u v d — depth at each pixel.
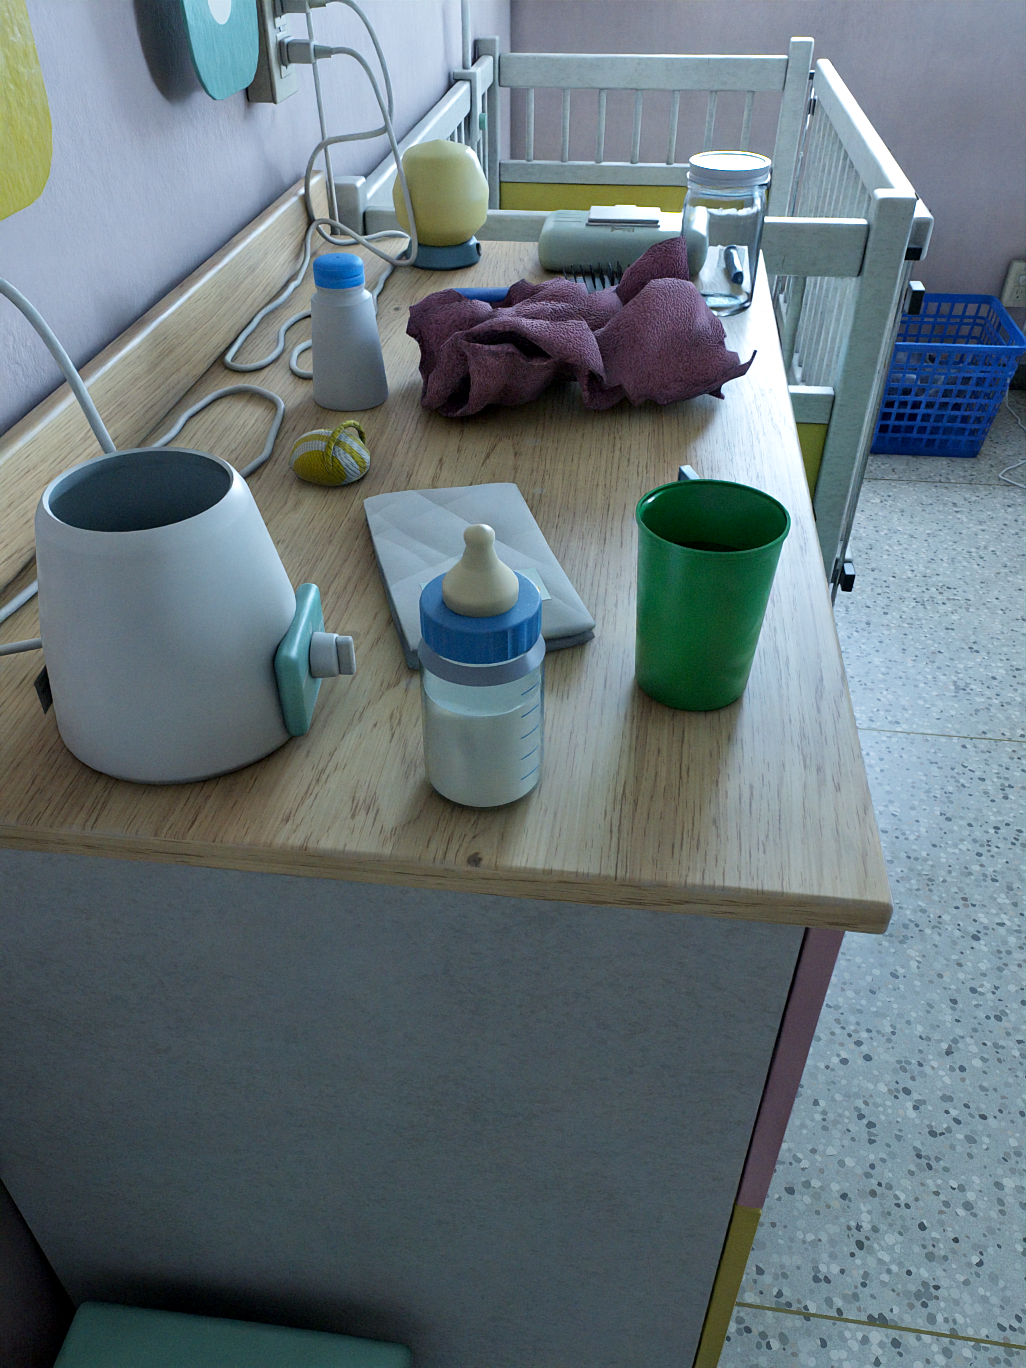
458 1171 0.643
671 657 0.530
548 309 0.826
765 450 0.791
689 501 0.542
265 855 0.479
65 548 0.451
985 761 1.834
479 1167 0.637
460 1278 0.733
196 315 0.882
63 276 0.729
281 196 1.104
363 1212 0.692
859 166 1.586
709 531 0.552
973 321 2.873
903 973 1.488
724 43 2.668
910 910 1.576
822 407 1.345
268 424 0.831
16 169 0.607
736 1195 0.630
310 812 0.493
